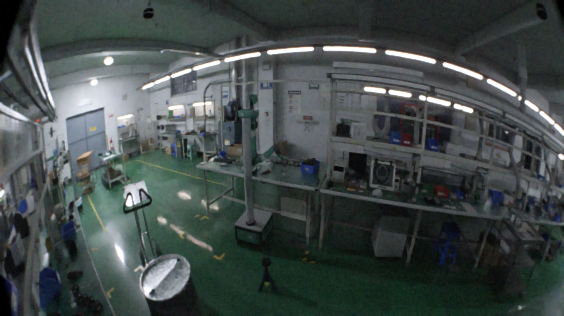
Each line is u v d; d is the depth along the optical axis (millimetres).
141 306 1571
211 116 6601
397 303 1809
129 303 1532
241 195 4397
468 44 2603
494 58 2572
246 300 1985
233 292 2066
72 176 2605
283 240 3006
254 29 4422
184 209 3687
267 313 1853
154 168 6041
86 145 5274
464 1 1631
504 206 1649
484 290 1427
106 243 2267
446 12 2263
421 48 3465
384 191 2430
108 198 3701
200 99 7006
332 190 2479
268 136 5863
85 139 5185
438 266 2146
